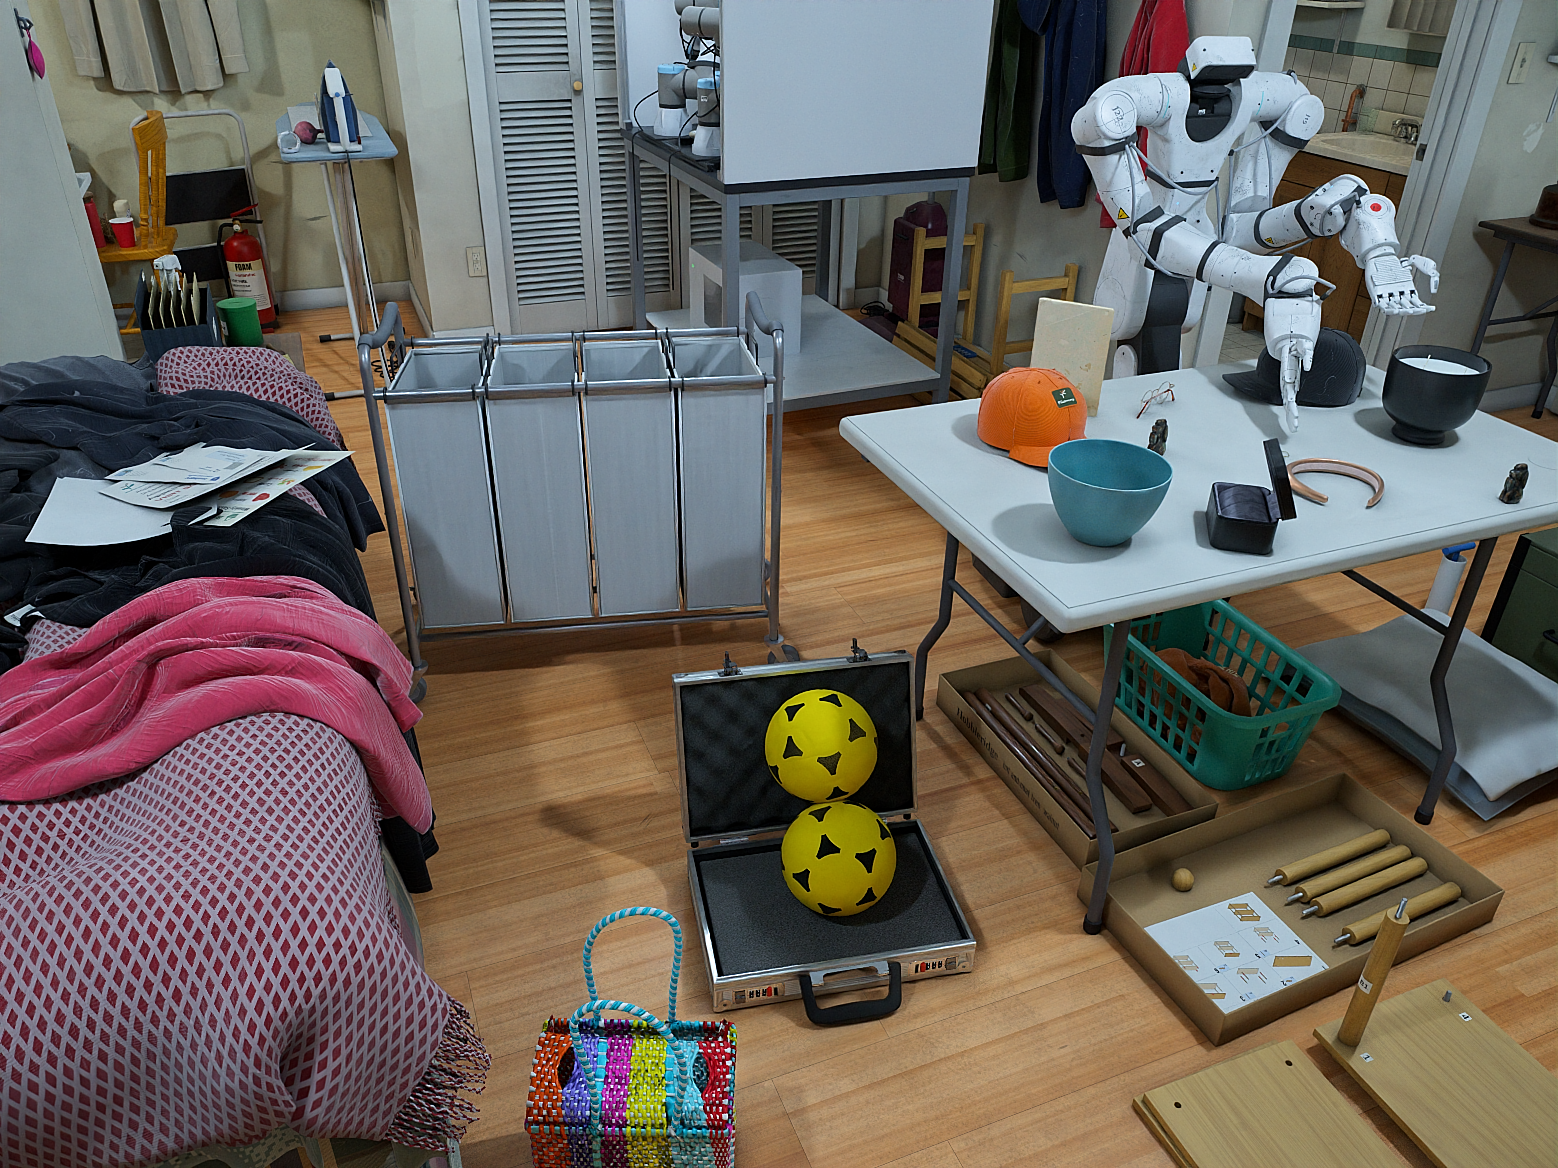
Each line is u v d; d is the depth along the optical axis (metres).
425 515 2.397
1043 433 1.982
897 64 3.260
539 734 2.514
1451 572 2.857
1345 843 2.210
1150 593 1.634
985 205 4.339
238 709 1.300
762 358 3.957
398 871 1.986
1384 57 4.690
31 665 1.352
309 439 1.990
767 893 2.051
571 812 2.299
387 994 1.101
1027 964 1.985
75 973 1.024
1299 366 2.099
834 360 3.951
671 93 3.692
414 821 1.539
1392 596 2.286
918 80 3.308
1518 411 4.273
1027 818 2.306
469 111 4.268
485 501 2.404
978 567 3.047
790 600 3.019
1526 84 3.581
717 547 2.545
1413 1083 1.741
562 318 4.798
